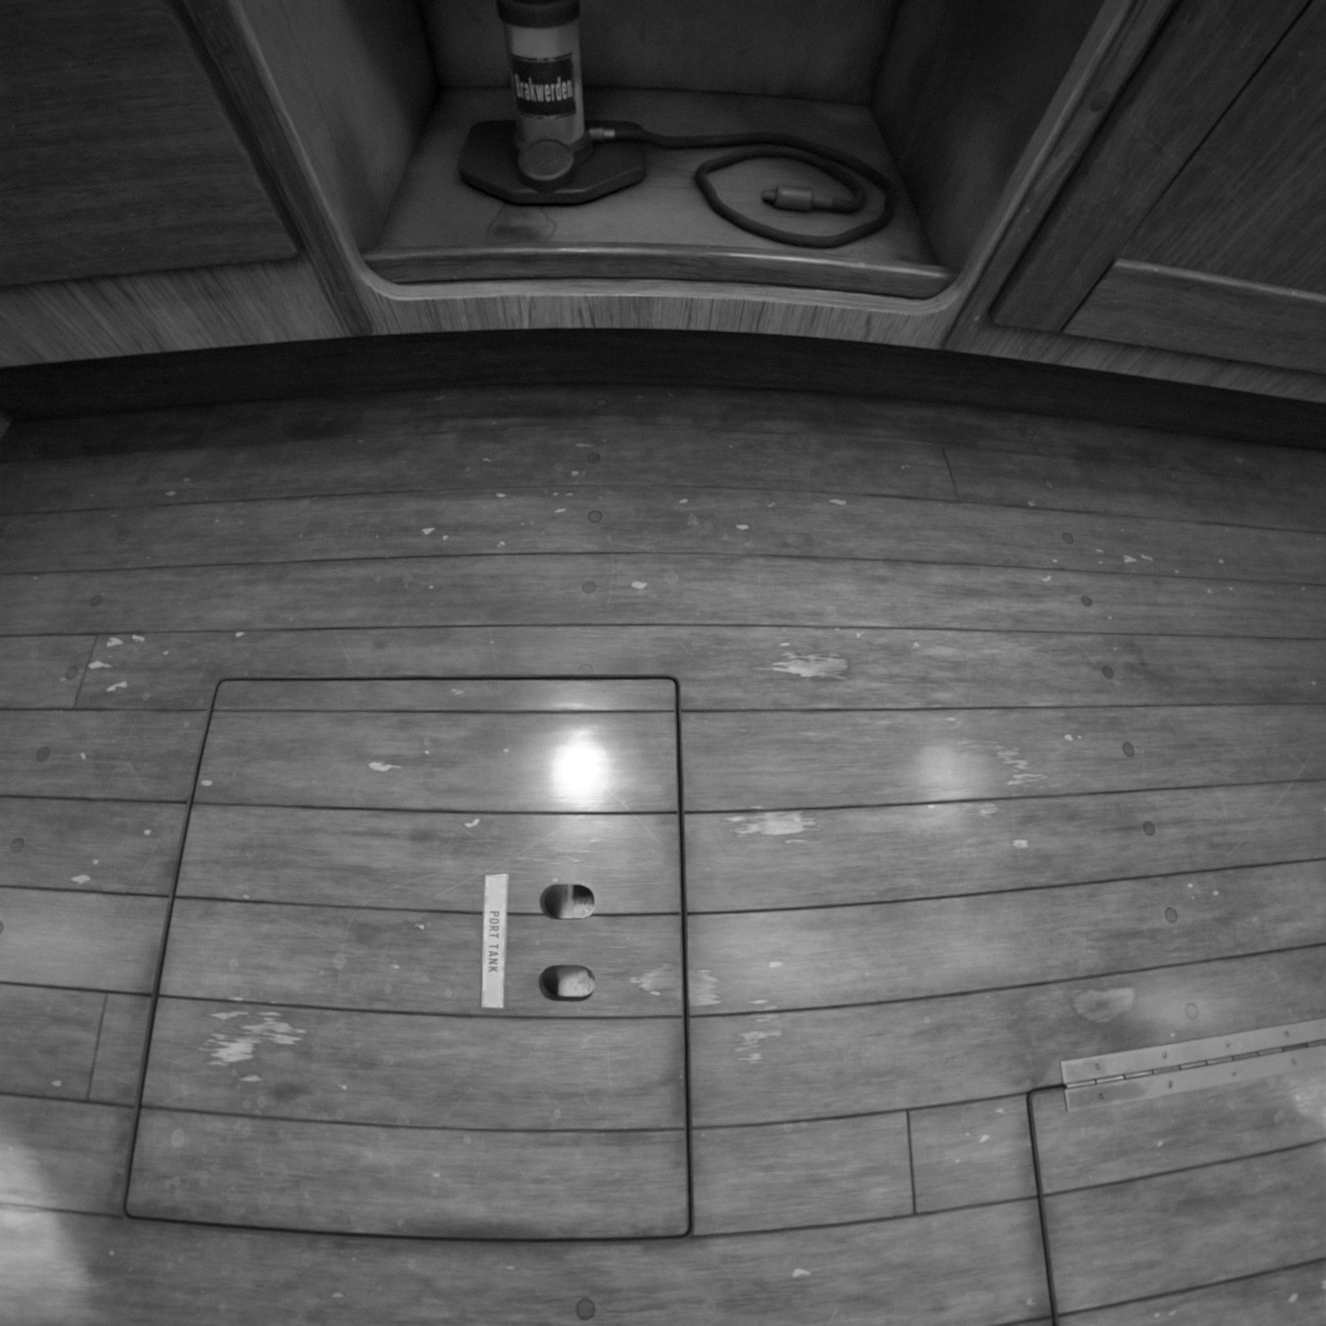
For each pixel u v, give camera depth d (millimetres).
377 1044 325
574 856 373
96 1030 314
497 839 374
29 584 423
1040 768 406
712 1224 298
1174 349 382
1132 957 359
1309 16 206
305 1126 306
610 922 360
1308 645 459
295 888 355
